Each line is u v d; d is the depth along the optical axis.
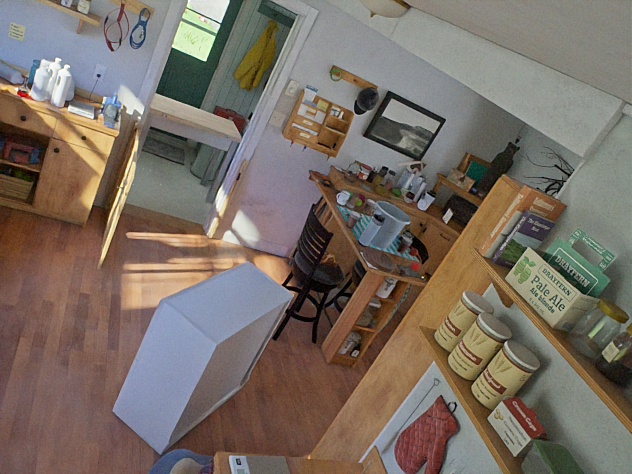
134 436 2.671
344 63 4.237
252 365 3.226
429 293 2.171
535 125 1.680
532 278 1.366
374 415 2.272
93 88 3.744
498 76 1.891
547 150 4.730
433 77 4.512
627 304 1.306
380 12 2.562
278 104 4.273
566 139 1.560
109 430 2.633
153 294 3.690
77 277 3.470
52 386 2.691
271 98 4.214
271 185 4.652
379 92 4.453
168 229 4.516
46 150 3.907
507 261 1.526
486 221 1.997
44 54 3.630
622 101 1.433
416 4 2.251
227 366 2.798
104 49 3.715
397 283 3.829
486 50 1.987
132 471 2.506
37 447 2.387
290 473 1.818
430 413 1.751
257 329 2.867
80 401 2.695
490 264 1.492
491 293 1.696
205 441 2.850
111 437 2.606
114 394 2.829
